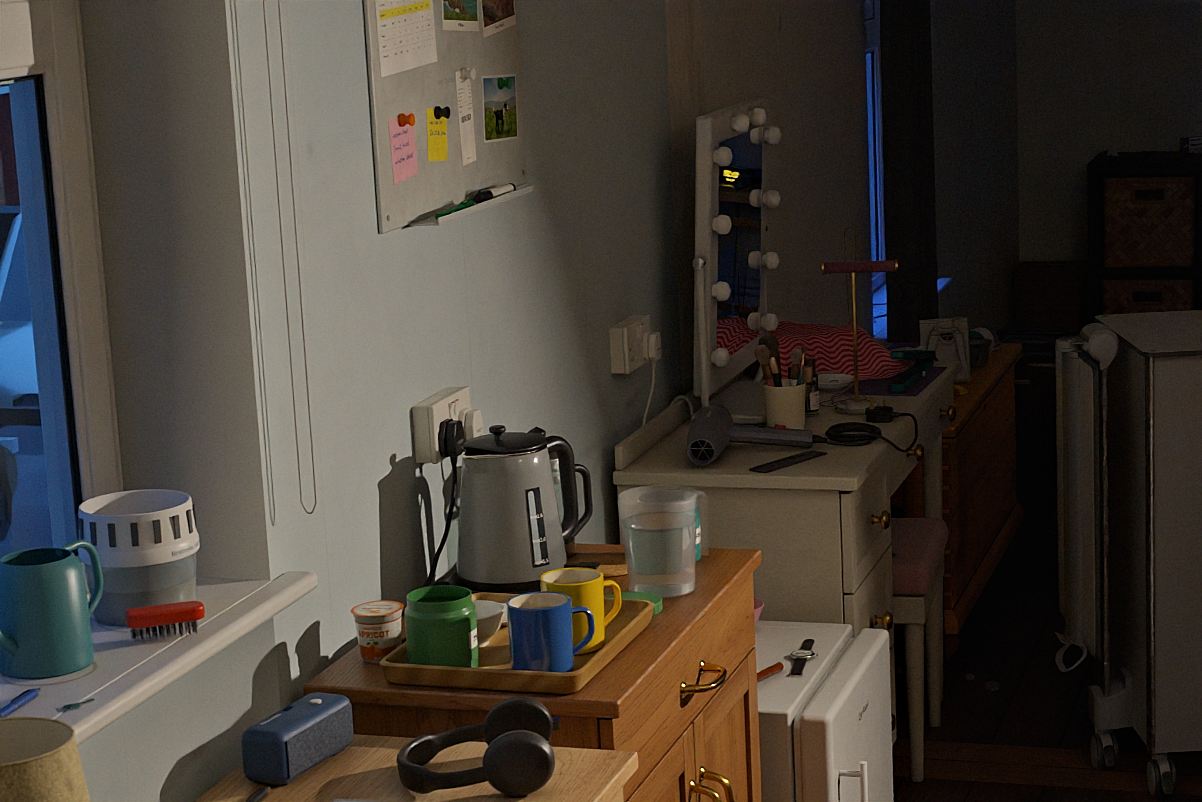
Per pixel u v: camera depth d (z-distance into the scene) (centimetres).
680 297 476.3
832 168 605.7
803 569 421.2
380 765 286.3
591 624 303.0
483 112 368.3
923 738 478.1
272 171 300.8
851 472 417.9
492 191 365.1
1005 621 582.9
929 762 490.0
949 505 542.0
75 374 296.6
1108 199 859.0
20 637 264.8
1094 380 450.9
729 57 509.2
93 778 261.0
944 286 737.5
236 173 292.0
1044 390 636.1
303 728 282.5
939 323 581.4
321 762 288.3
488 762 272.1
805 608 422.6
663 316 465.3
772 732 370.1
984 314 840.3
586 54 418.2
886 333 659.2
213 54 289.7
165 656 271.6
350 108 323.2
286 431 305.7
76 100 294.3
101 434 301.2
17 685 263.6
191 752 282.5
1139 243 858.9
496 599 331.2
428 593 308.5
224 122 291.1
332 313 318.6
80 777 218.2
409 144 340.6
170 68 291.9
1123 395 470.8
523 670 298.7
